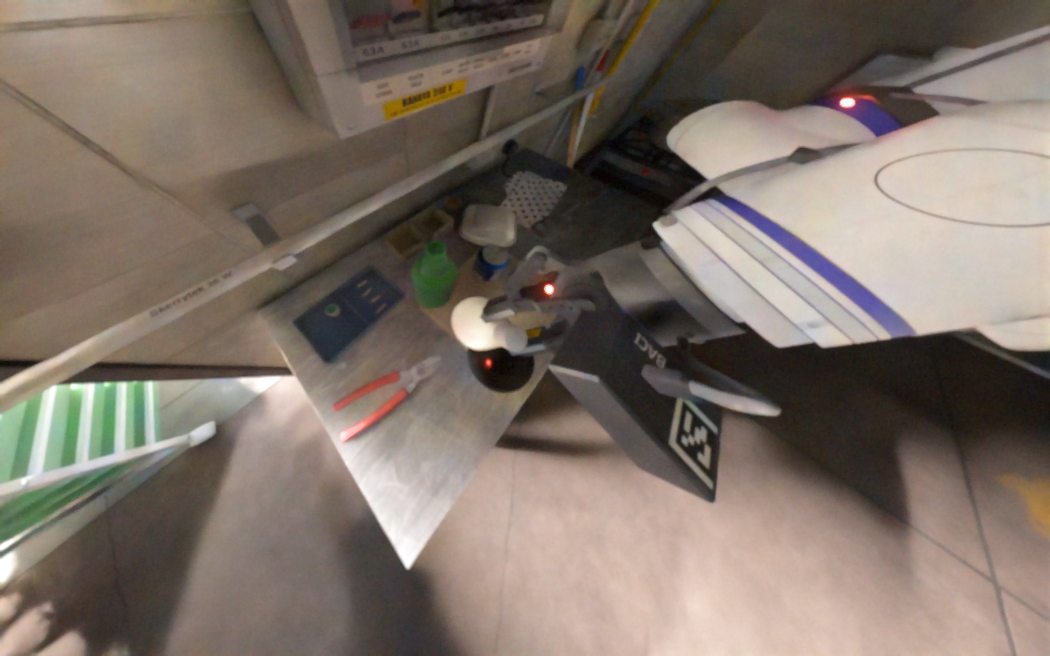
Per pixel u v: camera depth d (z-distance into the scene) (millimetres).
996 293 106
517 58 414
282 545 745
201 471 841
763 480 875
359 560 732
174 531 755
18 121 190
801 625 686
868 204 126
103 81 205
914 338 1232
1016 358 1030
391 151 493
